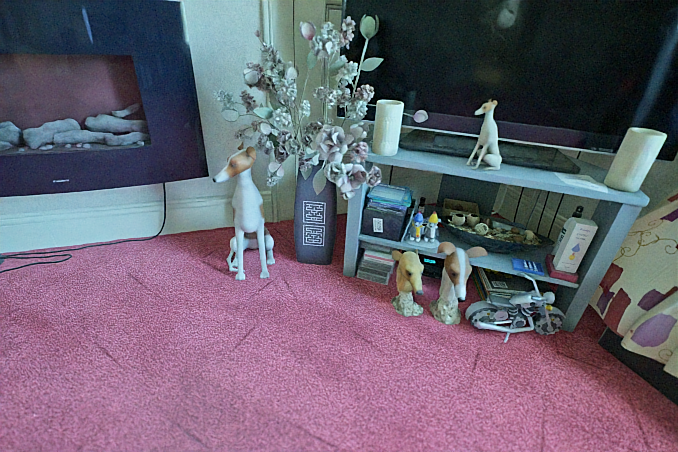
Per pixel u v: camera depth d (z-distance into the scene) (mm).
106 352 954
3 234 1269
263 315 1107
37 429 767
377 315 1132
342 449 767
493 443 794
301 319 1100
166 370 916
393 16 1010
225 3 1157
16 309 1071
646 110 922
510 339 1071
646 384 950
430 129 1126
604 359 1020
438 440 795
